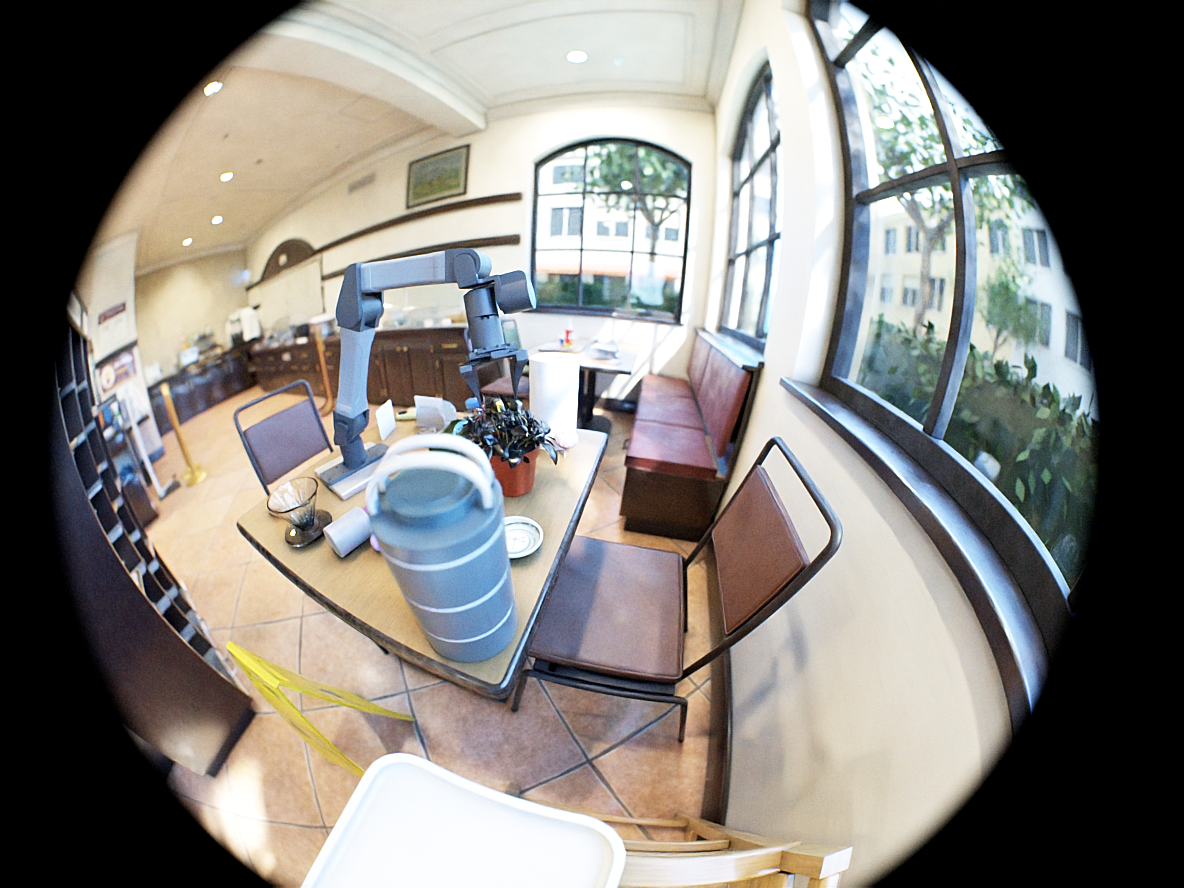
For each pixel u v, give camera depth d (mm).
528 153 2062
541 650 572
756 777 372
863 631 316
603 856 122
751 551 516
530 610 397
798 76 292
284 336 3110
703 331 2220
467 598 258
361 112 1254
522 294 459
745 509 603
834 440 543
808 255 632
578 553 819
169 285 1699
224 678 379
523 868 106
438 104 1366
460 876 84
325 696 400
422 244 2710
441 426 893
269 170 1411
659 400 2123
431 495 248
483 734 687
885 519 343
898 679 194
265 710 485
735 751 517
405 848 98
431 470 282
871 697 227
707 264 2238
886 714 178
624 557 816
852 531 430
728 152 1528
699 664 504
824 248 581
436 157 2171
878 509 366
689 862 105
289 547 422
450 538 228
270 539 425
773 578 418
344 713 623
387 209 2556
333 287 3197
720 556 630
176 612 376
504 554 294
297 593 990
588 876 100
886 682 214
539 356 759
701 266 2261
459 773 556
